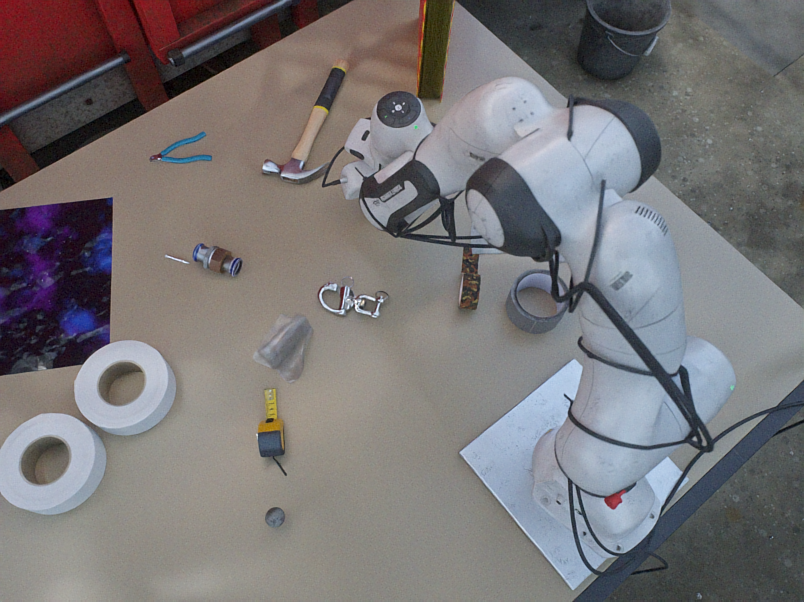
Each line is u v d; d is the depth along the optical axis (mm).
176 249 1320
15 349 1226
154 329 1249
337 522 1114
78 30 1539
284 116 1463
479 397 1209
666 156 2446
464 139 784
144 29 1526
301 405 1195
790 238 2313
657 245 655
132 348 1175
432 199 914
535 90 749
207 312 1266
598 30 2402
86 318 1254
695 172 2419
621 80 2592
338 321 1264
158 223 1344
